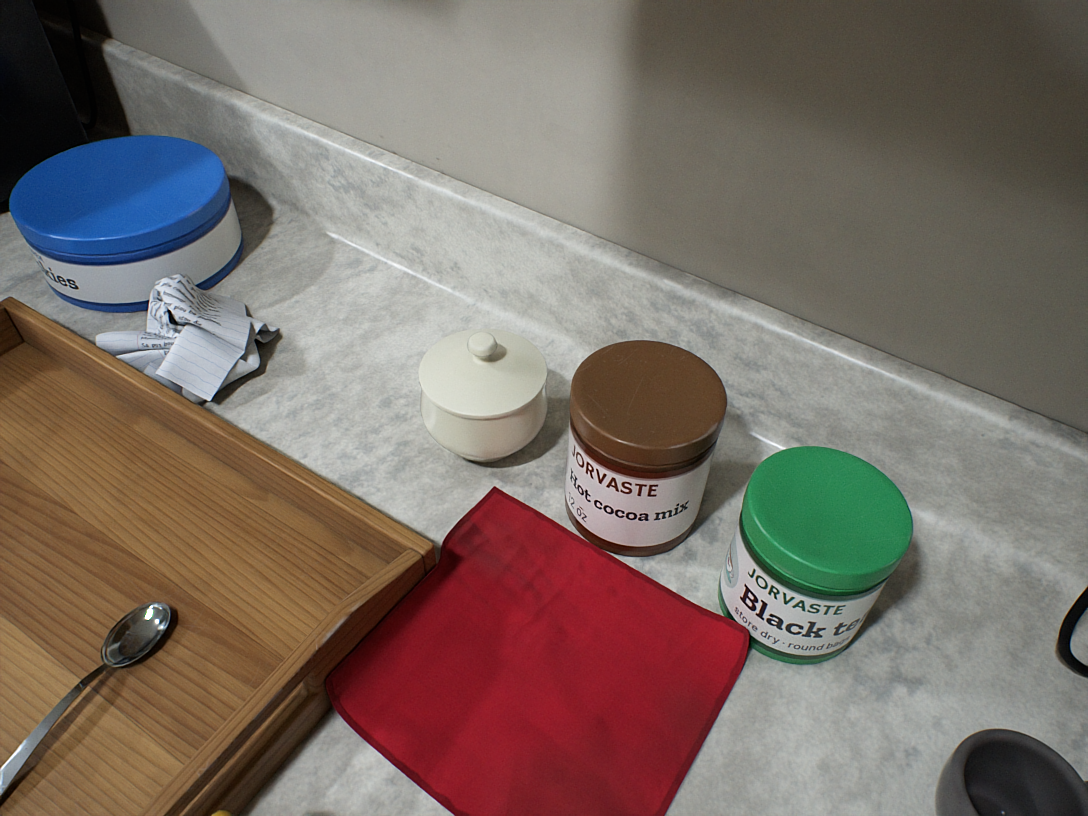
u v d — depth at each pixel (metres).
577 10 0.523
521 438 0.558
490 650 0.487
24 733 0.441
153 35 0.810
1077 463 0.482
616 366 0.506
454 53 0.601
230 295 0.721
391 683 0.472
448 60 0.608
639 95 0.532
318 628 0.429
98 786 0.423
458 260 0.704
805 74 0.463
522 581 0.521
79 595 0.499
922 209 0.468
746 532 0.452
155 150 0.747
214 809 0.400
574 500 0.535
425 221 0.699
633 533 0.518
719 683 0.477
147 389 0.574
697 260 0.582
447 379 0.546
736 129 0.506
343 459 0.592
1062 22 0.381
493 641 0.491
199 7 0.742
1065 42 0.385
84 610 0.492
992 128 0.423
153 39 0.813
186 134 0.841
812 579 0.424
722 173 0.530
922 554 0.545
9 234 0.777
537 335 0.691
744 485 0.583
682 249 0.584
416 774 0.437
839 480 0.459
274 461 0.530
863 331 0.537
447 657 0.483
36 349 0.653
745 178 0.522
